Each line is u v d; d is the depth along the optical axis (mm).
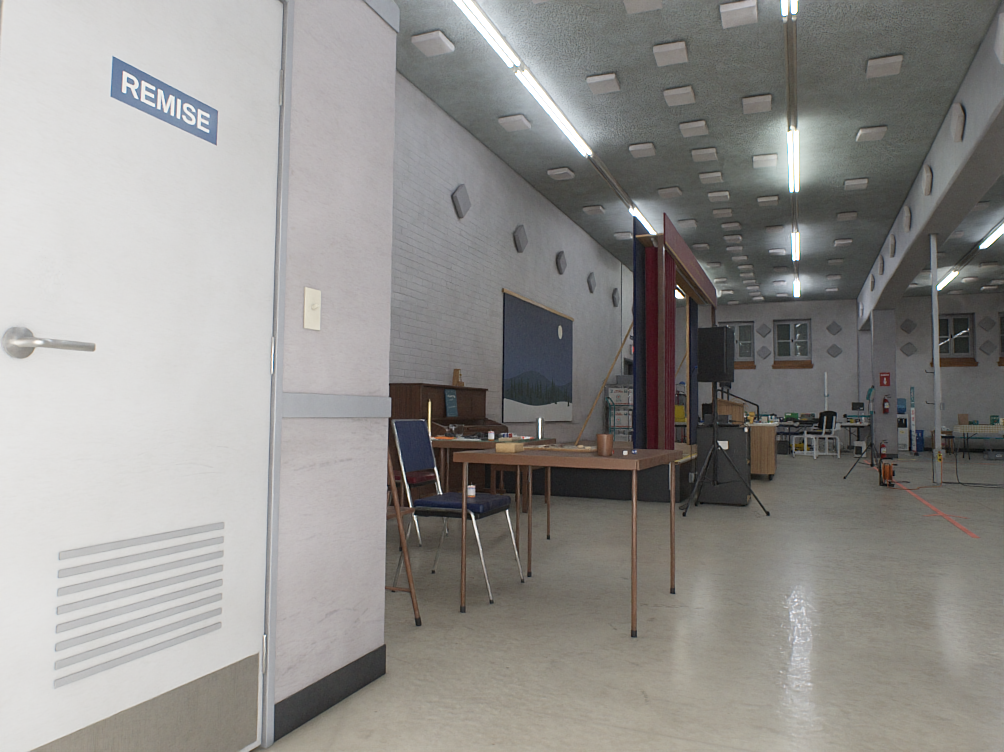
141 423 1552
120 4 1511
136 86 1547
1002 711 2162
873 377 15637
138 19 1553
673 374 8188
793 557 4517
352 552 2279
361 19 2359
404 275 6917
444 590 3592
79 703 1407
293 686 2005
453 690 2300
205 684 1707
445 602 3366
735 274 16542
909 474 11110
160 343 1601
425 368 7284
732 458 7080
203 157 1723
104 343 1471
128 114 1529
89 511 1434
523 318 9834
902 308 19221
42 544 1343
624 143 8603
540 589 3636
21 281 1312
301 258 2062
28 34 1327
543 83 7057
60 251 1384
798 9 5696
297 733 1976
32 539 1325
